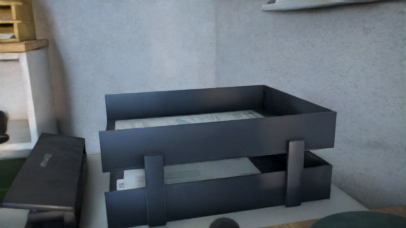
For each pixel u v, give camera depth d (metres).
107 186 0.589
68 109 1.260
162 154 0.444
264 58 0.899
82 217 0.493
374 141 0.527
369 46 0.522
